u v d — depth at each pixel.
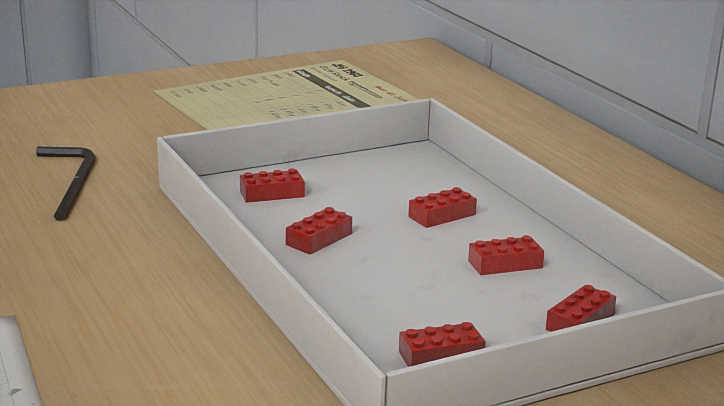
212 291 0.549
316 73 0.841
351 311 0.528
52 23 1.918
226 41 1.369
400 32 0.989
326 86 0.816
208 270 0.568
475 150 0.673
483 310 0.532
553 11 0.793
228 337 0.512
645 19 0.711
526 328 0.518
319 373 0.485
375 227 0.607
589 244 0.590
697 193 0.668
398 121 0.705
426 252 0.583
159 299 0.541
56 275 0.559
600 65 0.757
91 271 0.564
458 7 0.900
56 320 0.522
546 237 0.602
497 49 0.861
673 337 0.495
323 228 0.582
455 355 0.447
